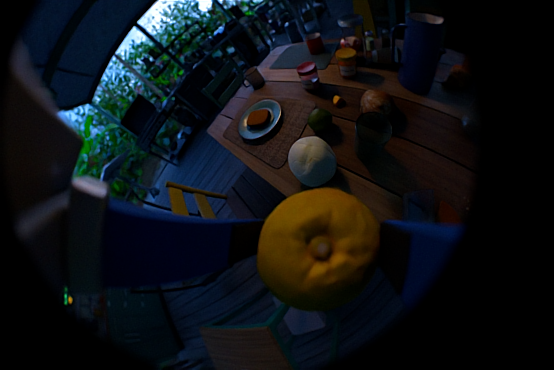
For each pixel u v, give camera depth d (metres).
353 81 0.313
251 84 0.657
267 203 0.589
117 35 1.336
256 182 0.694
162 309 0.651
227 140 0.568
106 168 1.500
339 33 1.486
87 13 0.434
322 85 0.392
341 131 0.282
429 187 0.075
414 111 0.145
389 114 0.178
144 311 0.483
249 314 0.469
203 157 1.999
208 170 1.751
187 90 2.127
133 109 2.107
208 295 0.719
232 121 0.616
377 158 0.192
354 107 0.281
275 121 0.427
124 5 0.881
